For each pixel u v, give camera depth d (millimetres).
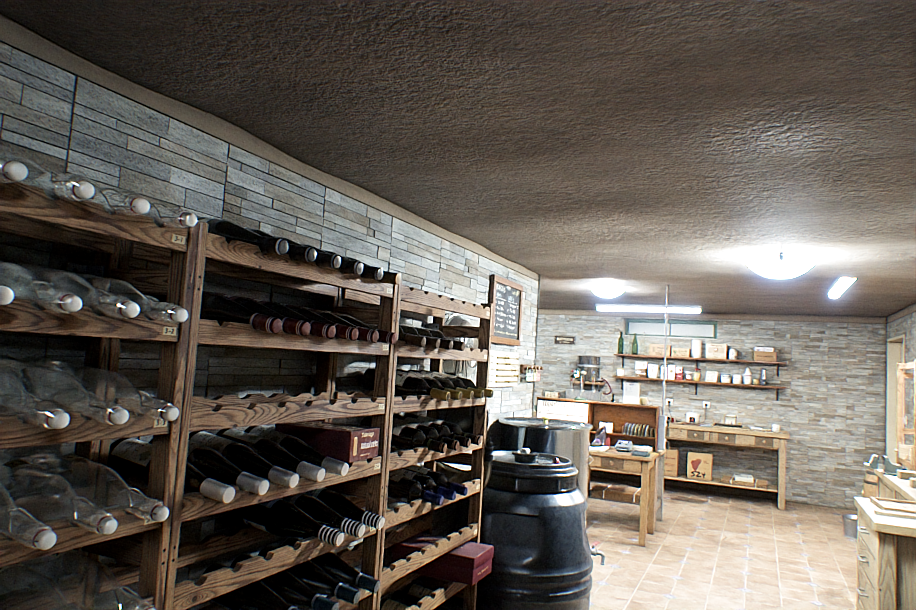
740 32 1062
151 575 1137
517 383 3602
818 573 5126
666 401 8782
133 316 999
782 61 1149
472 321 3022
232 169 1633
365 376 2150
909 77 1166
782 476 7592
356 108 1490
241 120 1604
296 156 1835
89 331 1009
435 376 2290
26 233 1105
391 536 2237
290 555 1458
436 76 1288
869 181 1791
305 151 1795
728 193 1974
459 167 1865
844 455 7901
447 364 2718
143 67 1299
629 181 1921
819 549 5867
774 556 5547
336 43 1170
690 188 1948
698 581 4745
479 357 2418
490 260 3206
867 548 3182
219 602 1509
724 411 8490
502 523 2528
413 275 2497
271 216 1770
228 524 1652
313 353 1952
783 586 4750
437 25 1085
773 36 1069
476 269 3052
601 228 2590
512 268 3499
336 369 1940
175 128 1474
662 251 2977
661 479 6638
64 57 1241
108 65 1297
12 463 1061
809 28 1037
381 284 1783
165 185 1454
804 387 8145
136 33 1167
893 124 1376
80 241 1193
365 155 1809
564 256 3246
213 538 1502
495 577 2468
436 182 2049
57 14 1123
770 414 8271
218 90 1410
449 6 1023
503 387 3407
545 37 1107
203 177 1556
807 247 2682
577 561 2537
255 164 1707
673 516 6860
